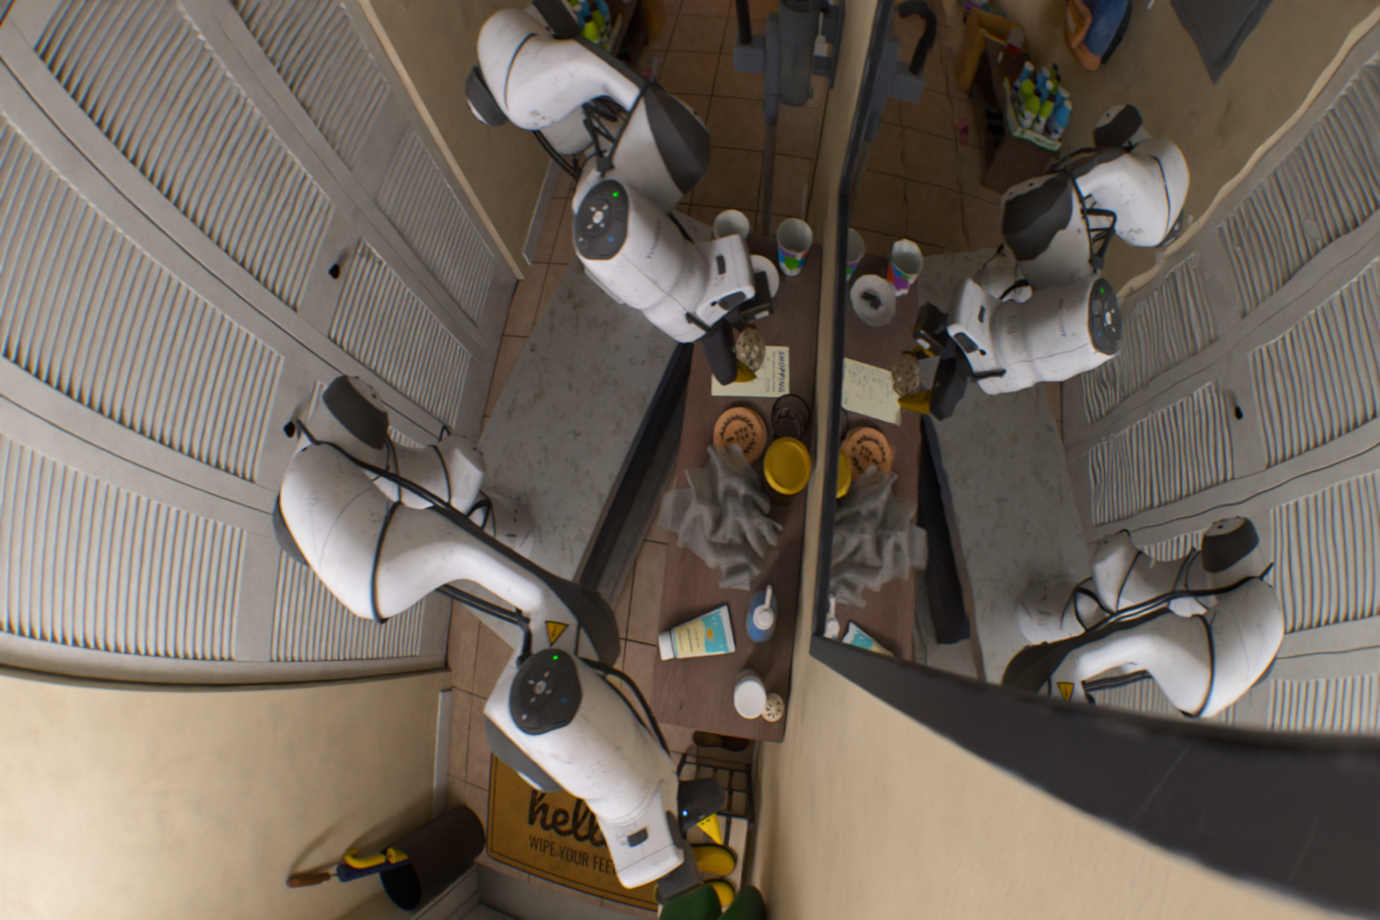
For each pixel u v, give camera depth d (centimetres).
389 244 114.7
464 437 81.9
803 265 108.7
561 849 149.1
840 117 92.2
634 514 162.0
